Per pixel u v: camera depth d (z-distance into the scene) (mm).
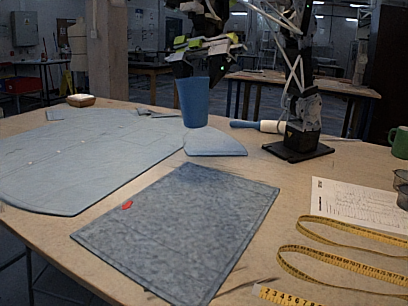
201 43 522
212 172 633
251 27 7940
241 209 492
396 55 2102
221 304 302
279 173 640
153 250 387
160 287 322
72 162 668
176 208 493
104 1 2600
